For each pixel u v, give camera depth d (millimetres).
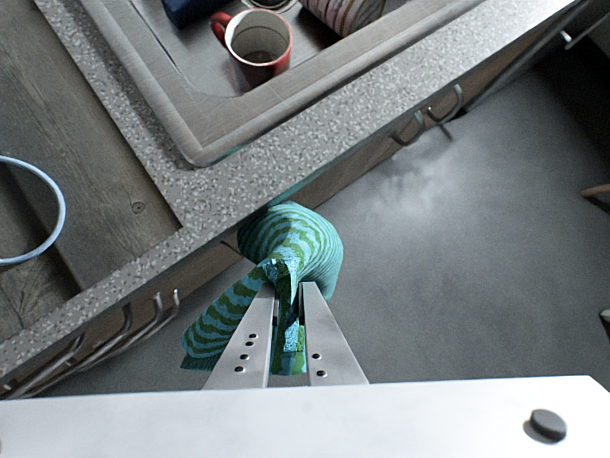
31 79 354
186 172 353
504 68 1141
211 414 72
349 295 1222
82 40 373
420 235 1304
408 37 419
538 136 1467
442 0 440
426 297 1252
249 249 404
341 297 1217
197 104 369
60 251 320
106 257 324
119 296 319
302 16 598
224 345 269
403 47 415
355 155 742
